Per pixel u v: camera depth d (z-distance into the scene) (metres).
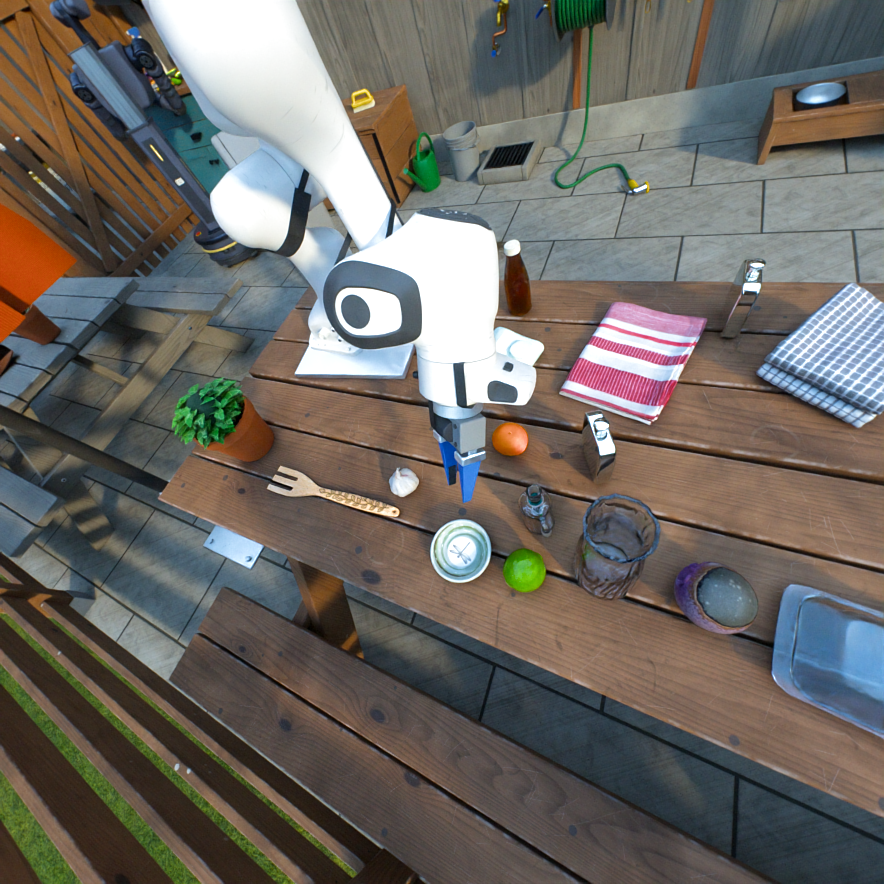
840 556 0.462
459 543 0.596
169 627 1.548
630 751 0.972
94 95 2.296
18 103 2.472
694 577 0.438
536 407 0.691
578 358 0.701
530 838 0.636
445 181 2.742
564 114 2.385
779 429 0.553
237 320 2.610
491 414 0.722
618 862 0.594
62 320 1.552
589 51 2.060
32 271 0.796
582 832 0.622
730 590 0.412
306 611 0.990
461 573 0.570
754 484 0.526
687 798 0.903
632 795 0.932
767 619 0.451
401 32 2.337
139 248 3.171
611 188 2.147
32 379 1.358
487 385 0.387
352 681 0.838
